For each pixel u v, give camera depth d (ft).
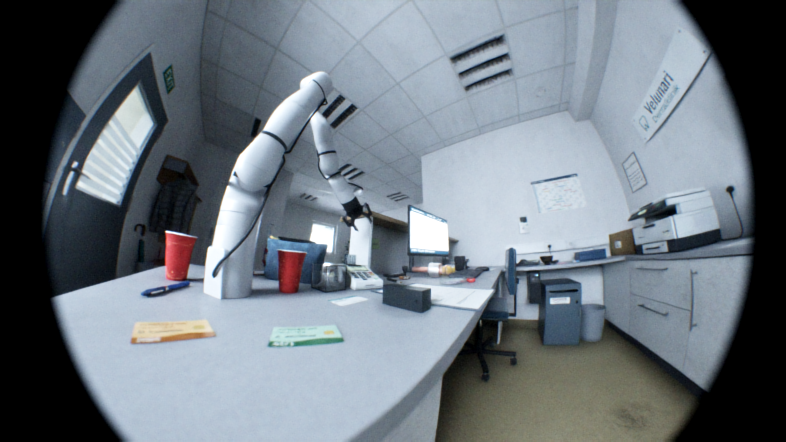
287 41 2.891
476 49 3.467
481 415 1.435
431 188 8.277
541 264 4.068
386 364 0.389
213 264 0.656
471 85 4.701
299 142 7.723
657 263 1.027
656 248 1.069
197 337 0.249
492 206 6.162
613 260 2.235
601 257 2.662
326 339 0.502
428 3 2.260
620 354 1.254
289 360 0.333
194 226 5.478
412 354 0.448
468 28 2.771
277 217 9.723
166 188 3.041
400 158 9.479
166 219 3.034
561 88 3.664
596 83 2.423
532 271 3.956
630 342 1.322
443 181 7.911
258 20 1.982
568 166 4.408
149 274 0.434
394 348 0.488
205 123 4.836
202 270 1.085
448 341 0.527
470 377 2.466
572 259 3.891
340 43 3.315
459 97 5.225
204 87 3.177
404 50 3.649
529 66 3.380
